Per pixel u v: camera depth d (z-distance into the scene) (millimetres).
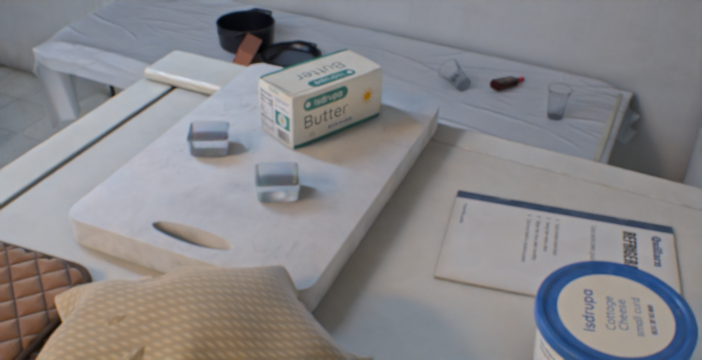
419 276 671
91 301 481
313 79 783
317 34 3490
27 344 575
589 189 793
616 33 3054
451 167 820
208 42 3386
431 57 3318
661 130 3178
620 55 3093
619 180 809
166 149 778
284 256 642
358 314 630
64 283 632
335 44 3403
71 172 791
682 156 3195
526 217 744
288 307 504
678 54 2987
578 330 513
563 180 806
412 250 701
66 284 632
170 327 457
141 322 461
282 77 785
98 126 872
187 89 953
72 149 829
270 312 491
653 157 3255
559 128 2832
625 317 524
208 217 684
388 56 3313
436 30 3397
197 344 449
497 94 3045
